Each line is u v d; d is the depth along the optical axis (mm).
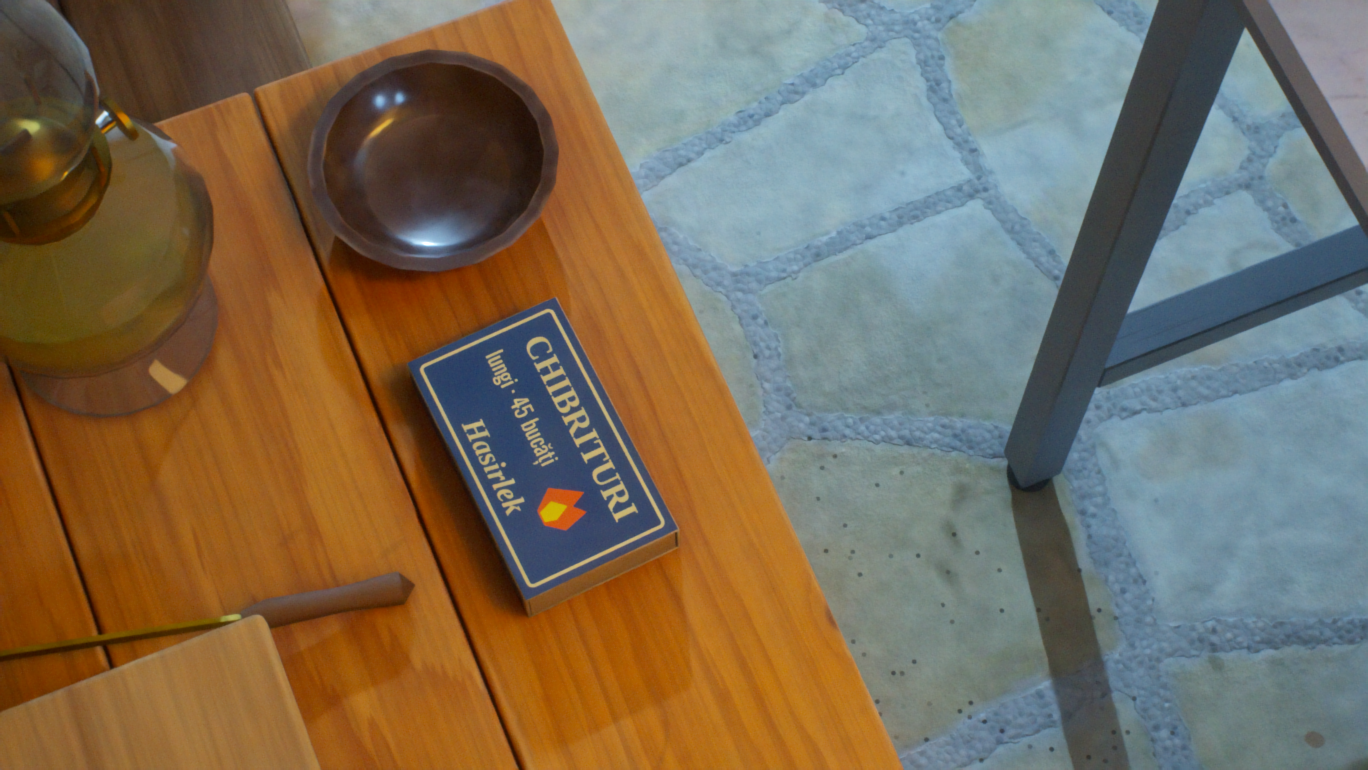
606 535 944
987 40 1926
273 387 992
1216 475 1788
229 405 988
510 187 1019
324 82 1045
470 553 965
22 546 965
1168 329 1597
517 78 1019
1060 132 1895
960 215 1868
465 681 945
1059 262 1854
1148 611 1749
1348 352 1826
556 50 1051
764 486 976
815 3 1939
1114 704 1723
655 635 952
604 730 938
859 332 1830
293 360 996
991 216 1868
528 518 947
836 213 1868
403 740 936
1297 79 1046
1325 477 1788
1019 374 1818
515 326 978
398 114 1030
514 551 942
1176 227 1865
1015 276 1849
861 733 938
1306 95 1044
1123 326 1597
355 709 941
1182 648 1738
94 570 962
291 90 1044
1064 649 1738
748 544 967
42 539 966
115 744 750
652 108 1902
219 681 758
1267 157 1888
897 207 1871
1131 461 1792
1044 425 1646
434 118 1032
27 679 945
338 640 951
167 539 967
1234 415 1806
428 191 1019
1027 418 1679
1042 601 1751
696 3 1938
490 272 1011
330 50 1921
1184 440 1798
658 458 980
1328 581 1757
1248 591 1755
